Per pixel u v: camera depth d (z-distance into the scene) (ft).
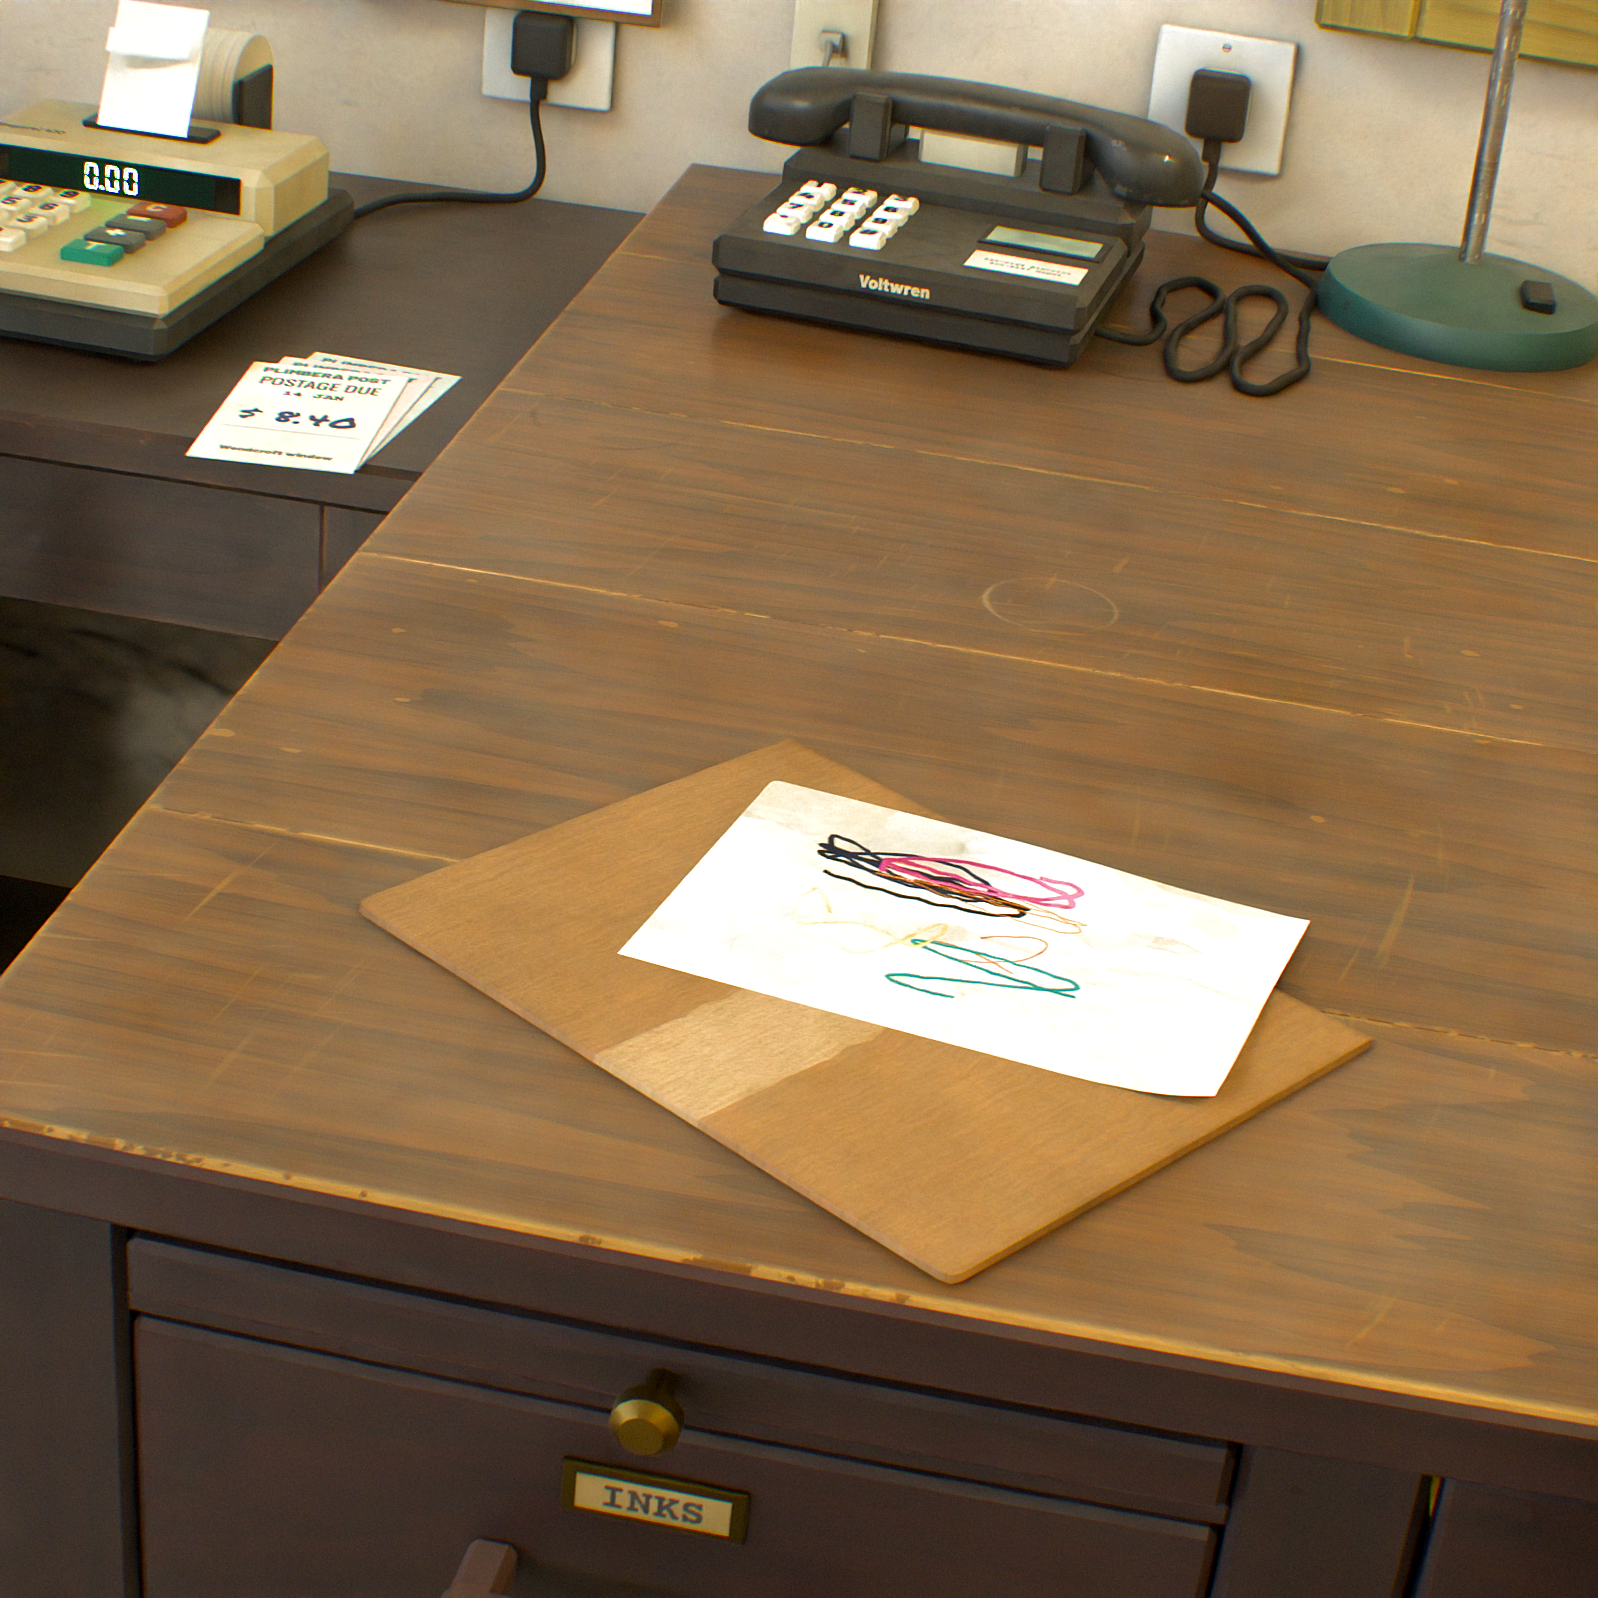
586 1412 3.199
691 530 4.648
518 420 4.988
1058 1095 3.337
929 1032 3.427
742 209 6.111
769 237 5.486
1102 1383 3.002
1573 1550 3.033
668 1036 3.373
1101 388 5.369
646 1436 3.054
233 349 5.548
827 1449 3.159
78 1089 3.195
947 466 4.973
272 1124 3.174
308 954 3.477
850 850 3.781
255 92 6.005
